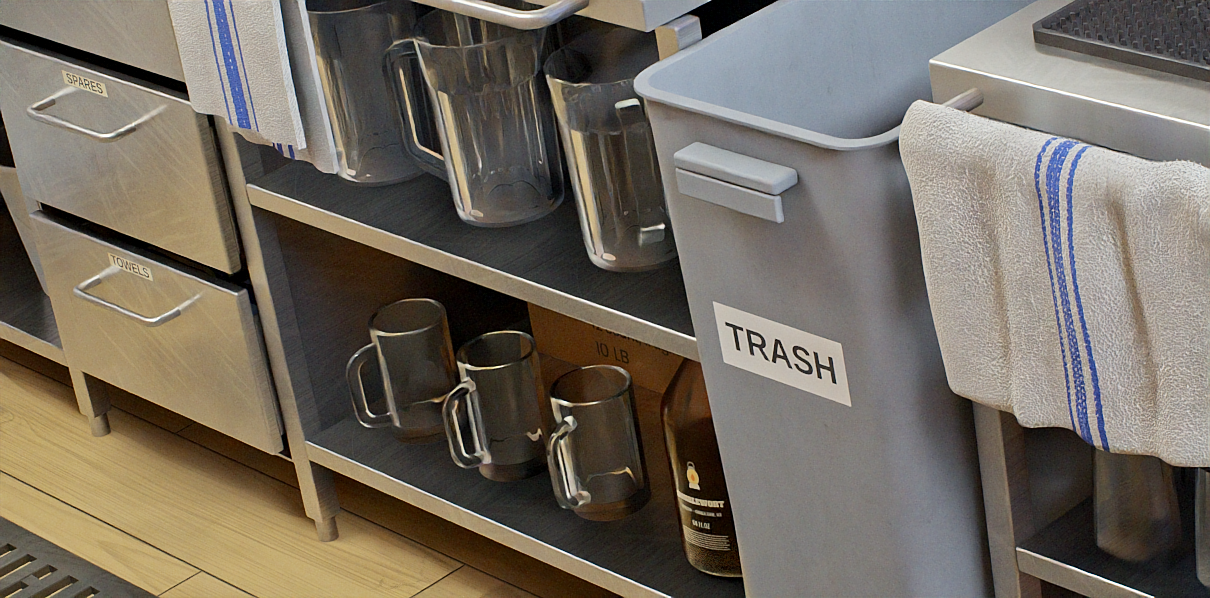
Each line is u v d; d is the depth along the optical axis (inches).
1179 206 90.14
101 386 155.44
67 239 147.84
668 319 118.05
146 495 150.40
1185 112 93.27
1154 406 94.51
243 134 128.48
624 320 119.05
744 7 155.15
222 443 153.88
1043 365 96.88
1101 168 91.95
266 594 140.58
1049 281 95.31
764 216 103.47
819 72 114.01
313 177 134.90
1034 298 95.93
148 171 139.46
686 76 109.55
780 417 109.97
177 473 151.87
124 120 139.13
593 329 141.29
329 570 141.59
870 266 103.02
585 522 130.89
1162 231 91.07
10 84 145.57
